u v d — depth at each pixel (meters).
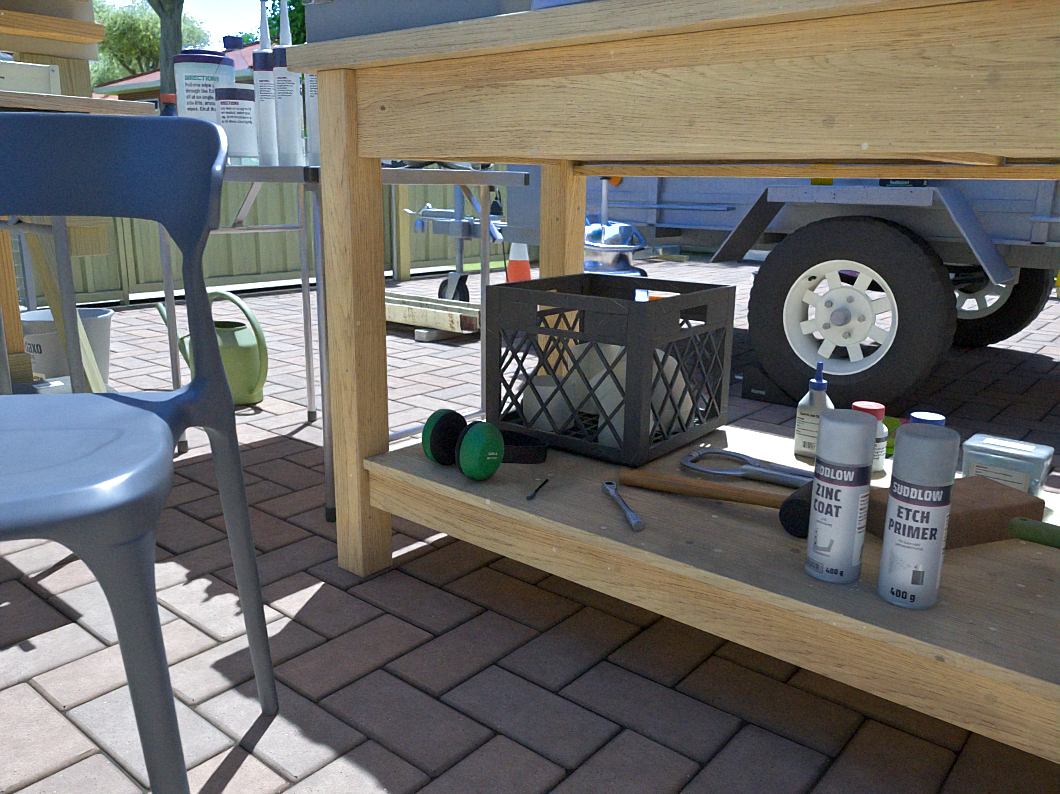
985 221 2.441
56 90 1.726
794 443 1.509
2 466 0.706
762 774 1.016
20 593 1.429
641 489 1.325
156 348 3.485
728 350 1.602
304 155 1.623
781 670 1.233
